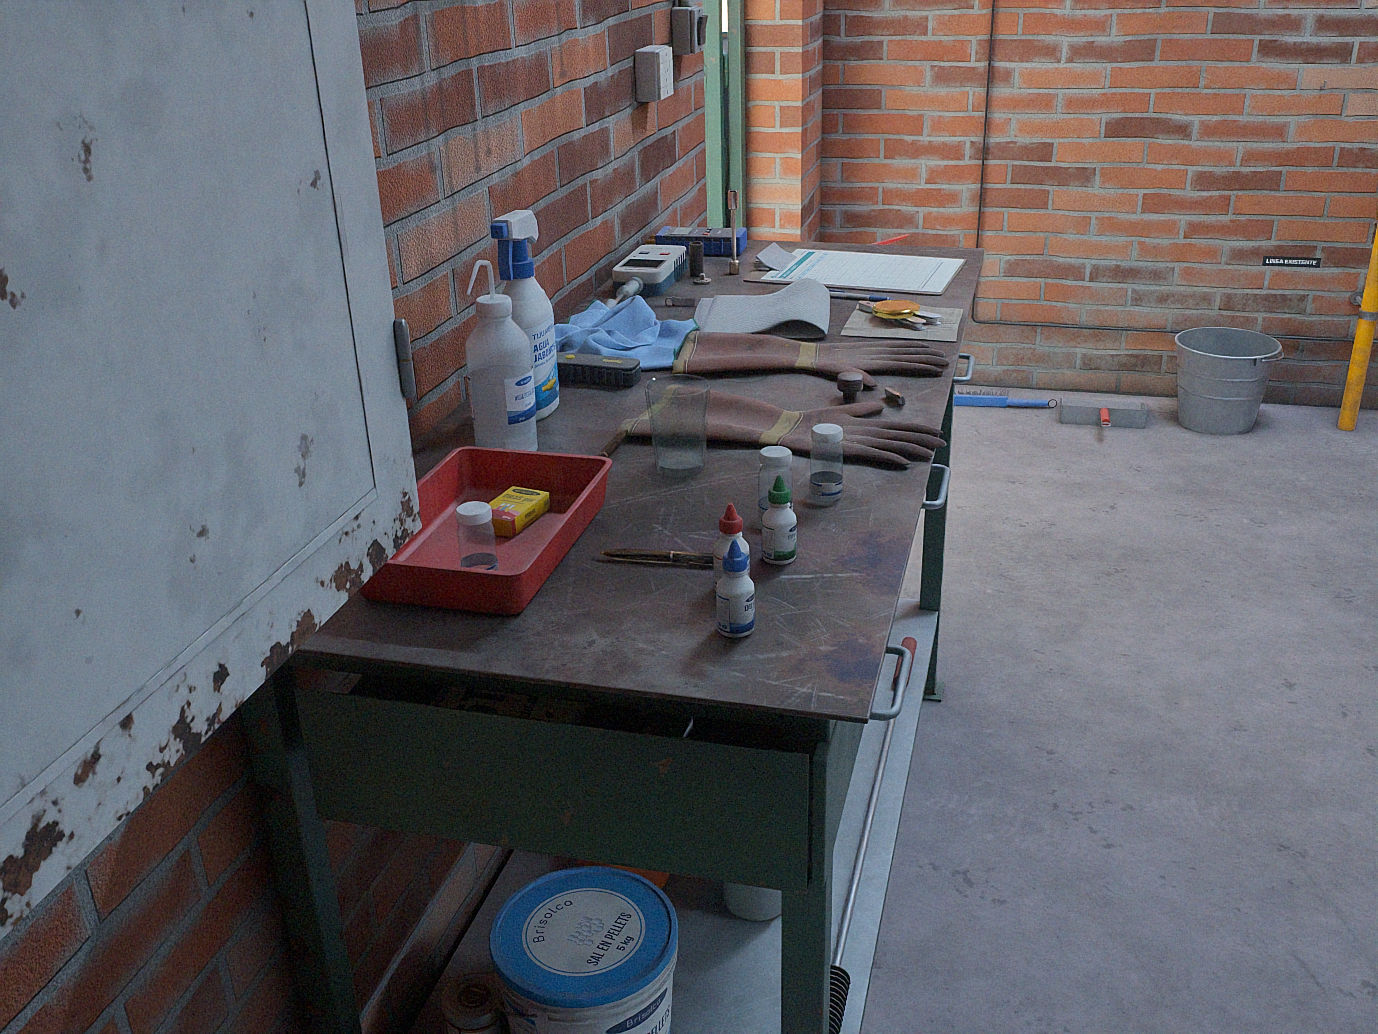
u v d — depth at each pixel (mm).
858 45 3935
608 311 1861
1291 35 3638
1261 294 3947
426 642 1122
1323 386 4015
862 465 1445
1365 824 2251
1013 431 3922
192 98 591
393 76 1417
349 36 716
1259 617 2894
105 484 557
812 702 1024
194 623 626
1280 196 3819
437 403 1592
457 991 1595
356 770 1168
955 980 1952
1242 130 3770
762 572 1223
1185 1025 1864
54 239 516
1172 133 3820
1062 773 2402
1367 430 3861
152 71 563
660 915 1542
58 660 538
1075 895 2110
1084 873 2157
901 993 1931
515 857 1925
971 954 1999
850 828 1966
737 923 1790
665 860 1121
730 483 1410
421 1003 1699
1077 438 3860
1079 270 4052
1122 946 2006
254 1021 1308
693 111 2606
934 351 1766
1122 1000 1909
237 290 636
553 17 1847
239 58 622
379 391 784
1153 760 2430
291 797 1246
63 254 521
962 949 2009
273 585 688
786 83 3695
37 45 498
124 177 552
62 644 540
